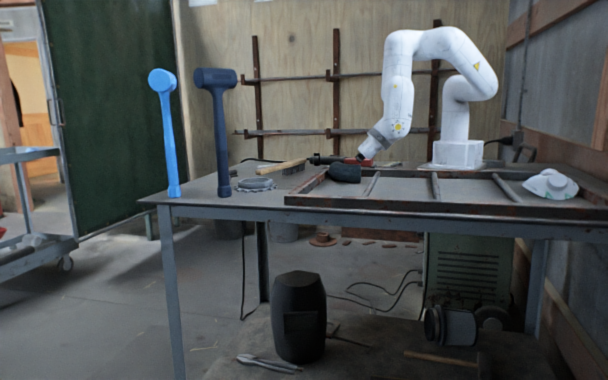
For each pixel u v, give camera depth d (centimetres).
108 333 203.7
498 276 182.8
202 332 201.5
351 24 300.3
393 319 169.7
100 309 228.0
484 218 83.7
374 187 115.1
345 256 291.1
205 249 314.6
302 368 138.6
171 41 332.8
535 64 215.1
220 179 107.2
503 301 184.5
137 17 293.5
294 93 324.1
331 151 325.6
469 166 128.0
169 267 114.1
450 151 129.5
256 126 336.8
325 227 341.6
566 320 146.3
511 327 181.4
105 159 267.6
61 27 232.0
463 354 145.8
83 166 250.9
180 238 342.6
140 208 302.9
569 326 143.0
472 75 114.6
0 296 248.2
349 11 298.8
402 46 113.0
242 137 345.9
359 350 149.7
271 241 327.0
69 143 240.5
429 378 134.0
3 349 193.9
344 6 299.0
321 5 303.6
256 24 321.0
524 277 204.8
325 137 324.5
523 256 208.3
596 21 143.7
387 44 115.1
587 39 149.3
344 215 95.9
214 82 100.2
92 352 188.4
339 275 260.2
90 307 230.6
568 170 130.7
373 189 112.6
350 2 297.2
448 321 145.3
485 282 184.9
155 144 317.4
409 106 112.0
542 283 149.5
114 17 270.6
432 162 142.0
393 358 144.7
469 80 115.9
